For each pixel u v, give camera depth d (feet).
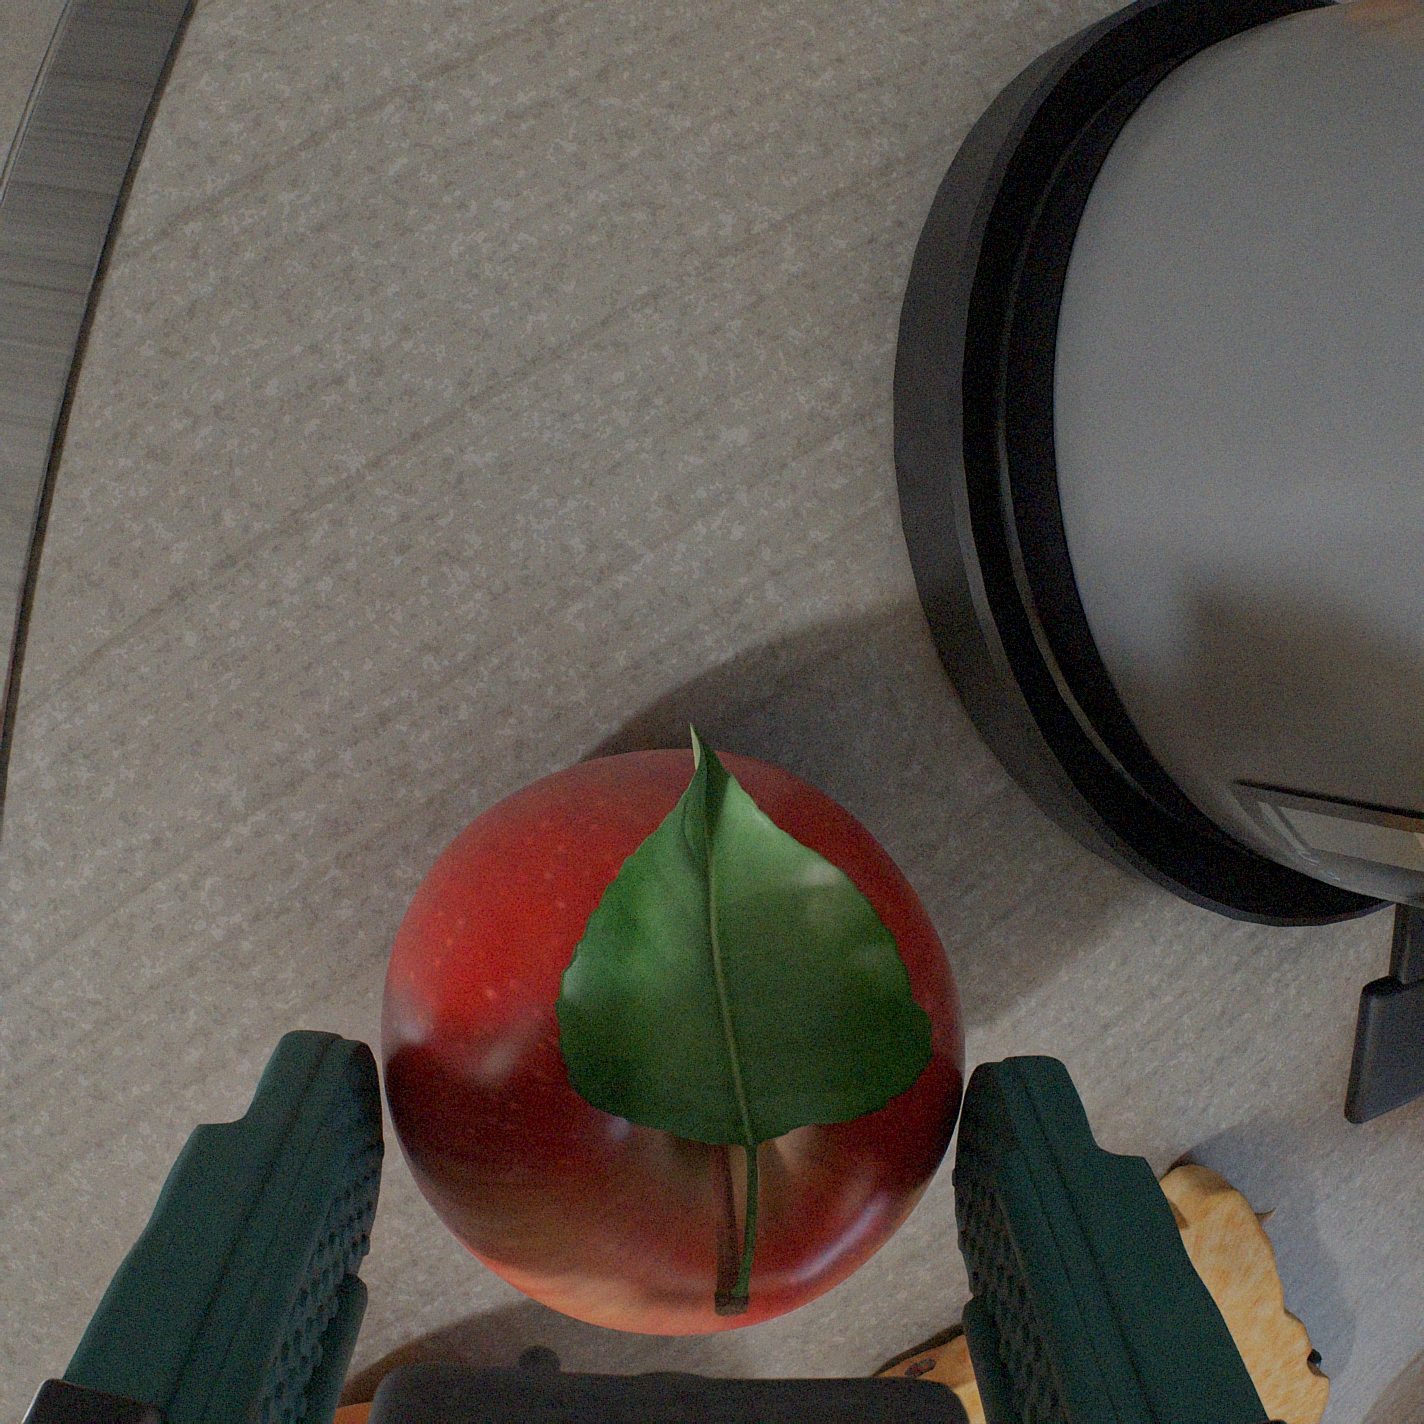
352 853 0.634
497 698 0.641
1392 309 0.375
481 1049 0.451
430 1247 0.681
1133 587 0.548
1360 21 0.432
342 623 0.615
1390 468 0.389
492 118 0.590
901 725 0.700
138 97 0.535
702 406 0.643
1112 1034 0.775
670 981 0.443
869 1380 0.196
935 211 0.640
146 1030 0.620
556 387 0.623
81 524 0.573
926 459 0.629
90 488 0.571
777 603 0.670
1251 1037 0.811
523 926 0.461
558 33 0.590
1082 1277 0.360
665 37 0.604
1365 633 0.425
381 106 0.575
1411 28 0.390
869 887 0.490
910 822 0.711
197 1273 0.339
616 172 0.611
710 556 0.657
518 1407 0.186
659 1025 0.442
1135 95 0.574
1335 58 0.424
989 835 0.726
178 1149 0.634
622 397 0.632
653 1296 0.466
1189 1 0.599
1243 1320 0.789
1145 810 0.687
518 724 0.646
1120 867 0.732
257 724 0.612
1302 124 0.425
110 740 0.593
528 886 0.472
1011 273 0.626
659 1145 0.478
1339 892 0.726
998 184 0.586
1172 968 0.780
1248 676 0.501
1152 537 0.524
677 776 0.517
